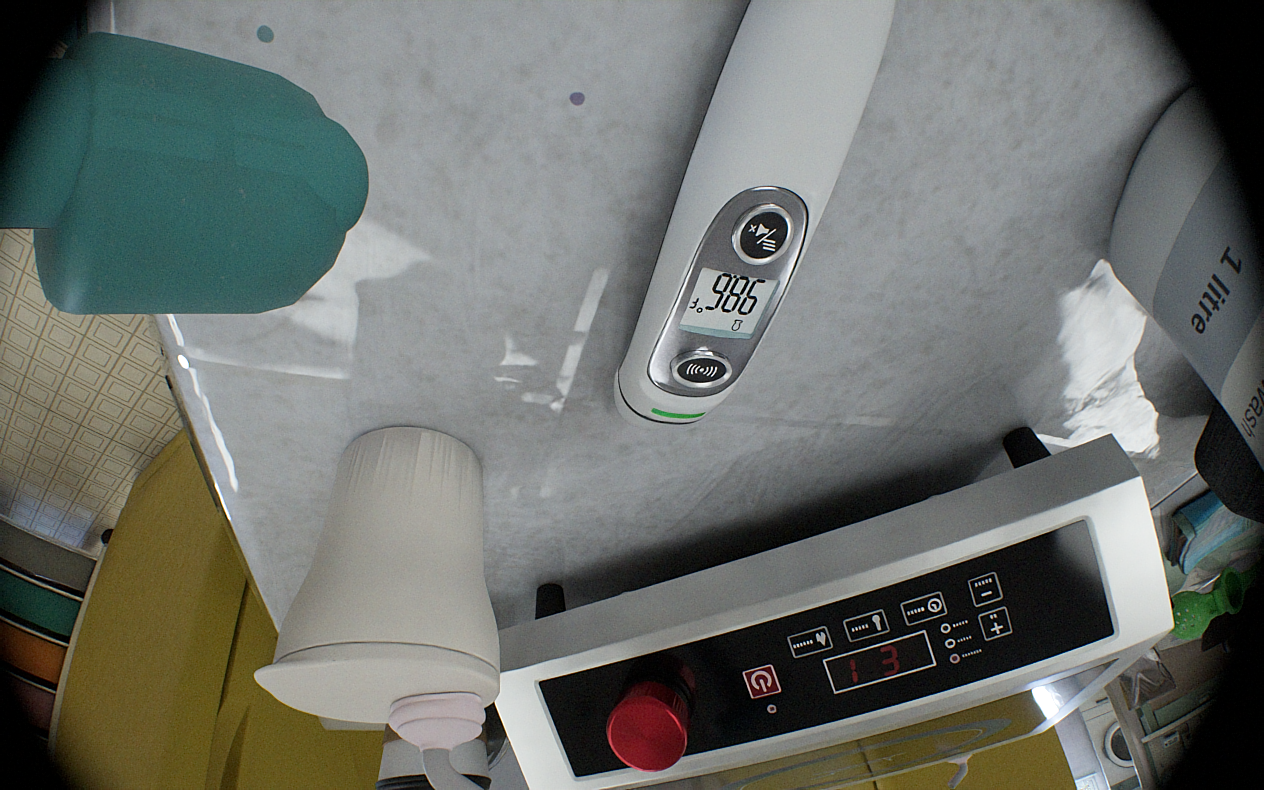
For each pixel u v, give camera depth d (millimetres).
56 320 988
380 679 170
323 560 187
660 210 167
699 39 133
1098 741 5233
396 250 167
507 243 169
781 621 266
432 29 124
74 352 1052
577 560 327
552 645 299
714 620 273
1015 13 131
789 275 152
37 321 981
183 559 826
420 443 218
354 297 177
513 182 155
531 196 159
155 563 916
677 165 157
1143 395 272
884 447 276
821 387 236
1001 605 241
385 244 165
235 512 256
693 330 160
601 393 224
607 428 240
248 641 732
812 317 206
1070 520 232
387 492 201
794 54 115
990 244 189
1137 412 284
